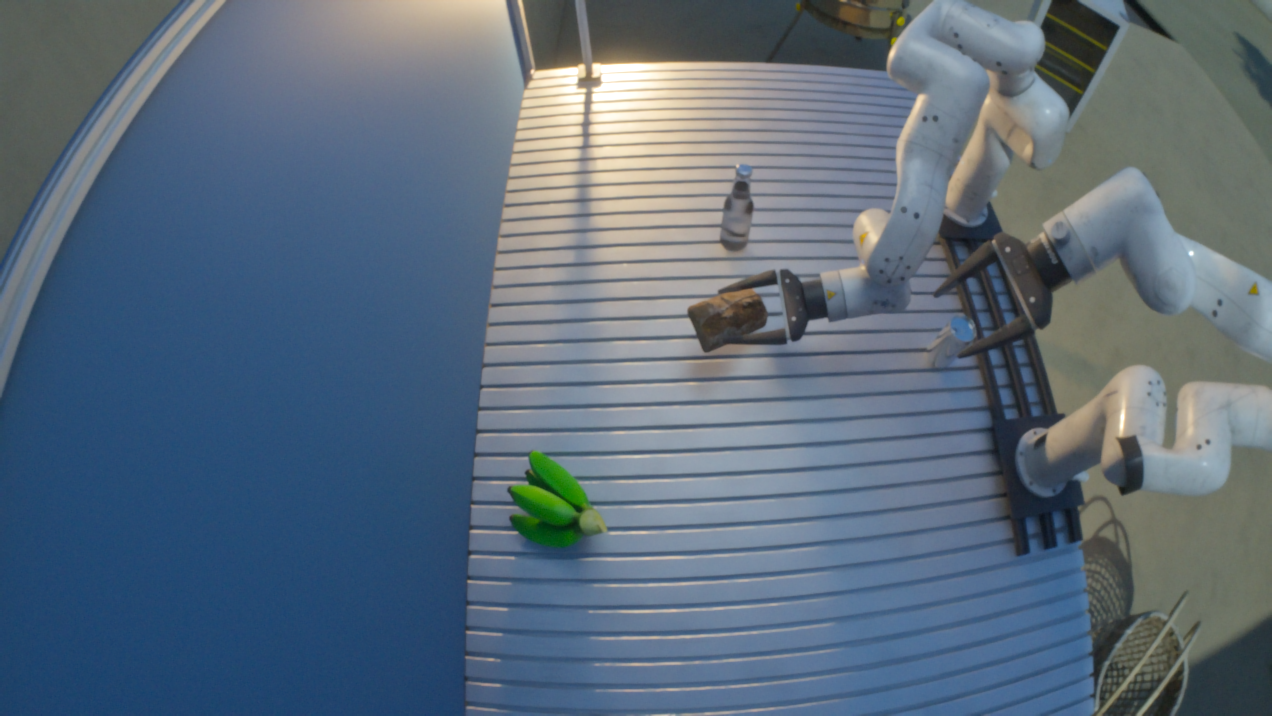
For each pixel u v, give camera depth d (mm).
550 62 2677
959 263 1002
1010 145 820
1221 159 2465
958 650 719
